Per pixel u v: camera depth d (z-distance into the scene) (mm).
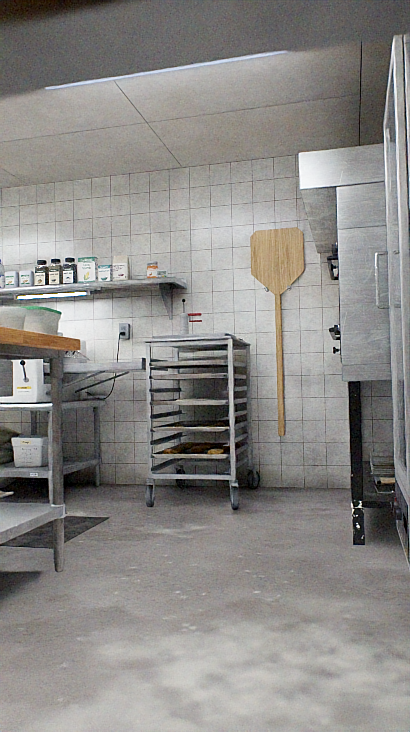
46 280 4198
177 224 4183
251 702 1285
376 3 185
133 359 4234
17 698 1324
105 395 4277
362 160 2541
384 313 2502
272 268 3984
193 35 200
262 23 194
